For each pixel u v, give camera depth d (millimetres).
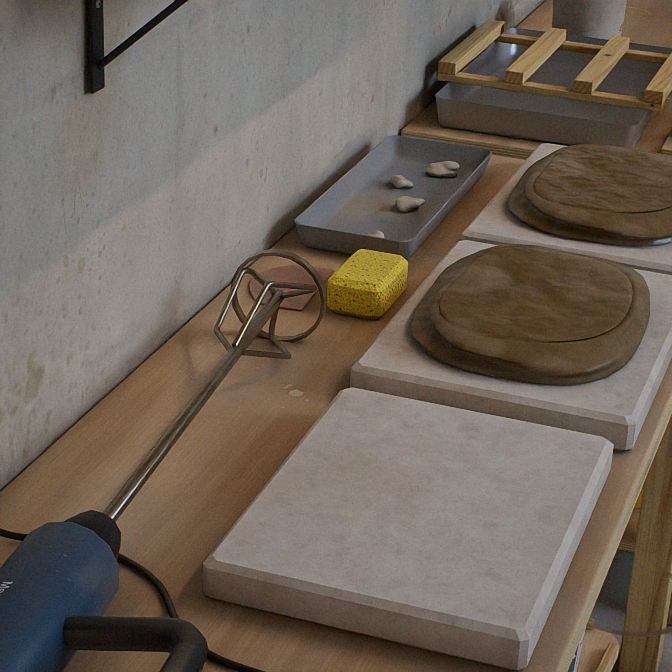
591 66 2657
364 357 1754
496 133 2576
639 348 1801
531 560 1408
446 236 2185
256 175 2044
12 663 1192
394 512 1472
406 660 1340
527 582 1377
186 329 1893
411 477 1529
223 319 1816
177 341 1863
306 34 2120
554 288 1860
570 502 1499
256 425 1691
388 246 2080
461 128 2593
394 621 1346
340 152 2335
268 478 1595
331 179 2320
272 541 1420
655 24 3255
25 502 1537
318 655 1341
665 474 2503
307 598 1366
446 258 2013
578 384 1715
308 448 1571
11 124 1463
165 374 1788
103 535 1363
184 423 1579
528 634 1318
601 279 1889
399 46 2517
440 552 1415
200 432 1673
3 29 1419
